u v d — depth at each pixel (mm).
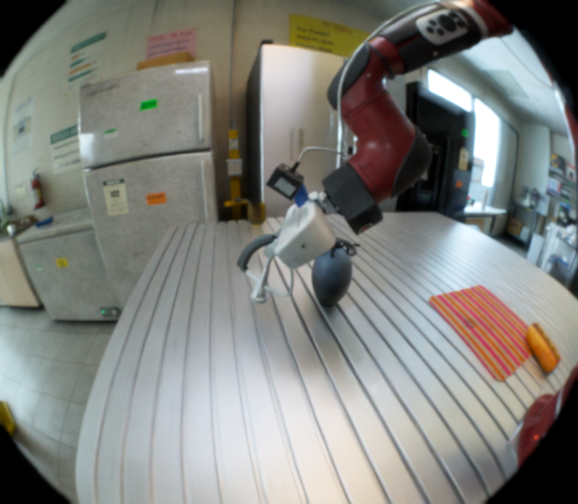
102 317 1421
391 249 734
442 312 418
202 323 419
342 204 300
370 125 256
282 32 1338
